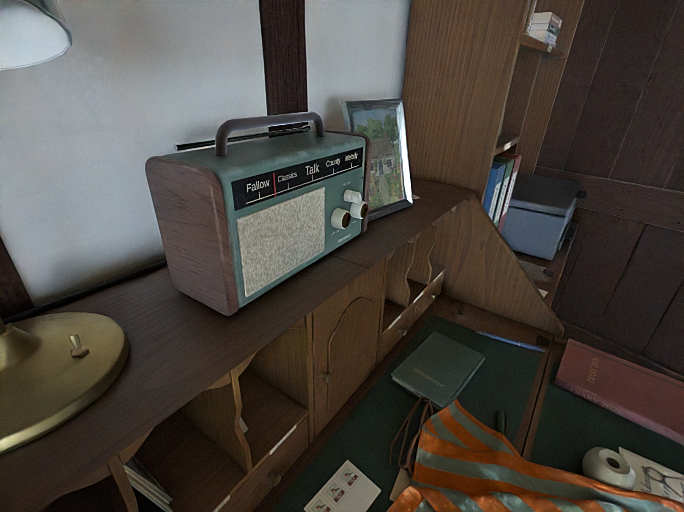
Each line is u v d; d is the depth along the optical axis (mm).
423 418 566
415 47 829
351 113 570
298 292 422
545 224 1111
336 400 586
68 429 257
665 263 1327
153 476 433
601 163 1387
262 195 354
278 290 424
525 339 802
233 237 340
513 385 681
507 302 859
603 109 1337
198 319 371
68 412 259
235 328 360
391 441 570
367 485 507
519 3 690
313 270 470
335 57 671
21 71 334
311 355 480
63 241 399
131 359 318
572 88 1392
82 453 241
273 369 539
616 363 718
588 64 1335
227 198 321
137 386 292
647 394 650
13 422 243
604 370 700
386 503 488
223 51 486
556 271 1091
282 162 367
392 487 507
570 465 545
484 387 674
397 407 628
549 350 774
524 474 525
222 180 311
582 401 653
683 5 1123
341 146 450
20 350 275
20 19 179
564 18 1234
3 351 268
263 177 349
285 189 381
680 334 1355
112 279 437
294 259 429
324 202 450
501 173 882
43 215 378
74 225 403
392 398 645
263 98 563
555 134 1479
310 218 433
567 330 1648
